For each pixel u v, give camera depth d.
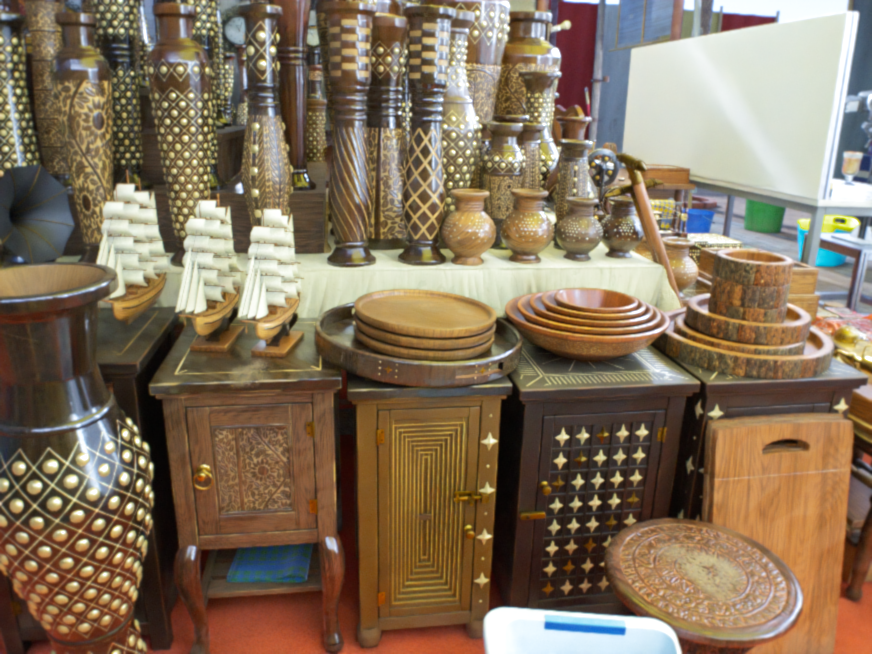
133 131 1.581
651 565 1.119
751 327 1.314
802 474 1.290
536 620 0.978
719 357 1.309
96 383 0.947
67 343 0.885
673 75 3.366
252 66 1.389
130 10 1.504
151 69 1.349
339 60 1.400
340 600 1.493
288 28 1.548
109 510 0.928
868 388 1.459
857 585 1.491
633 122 3.833
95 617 0.985
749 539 1.189
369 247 1.717
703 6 7.800
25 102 1.383
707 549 1.162
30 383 0.878
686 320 1.455
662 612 1.009
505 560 1.432
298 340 1.335
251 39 1.372
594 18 13.144
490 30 1.930
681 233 2.195
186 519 1.221
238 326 1.391
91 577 0.945
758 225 6.530
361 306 1.358
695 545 1.173
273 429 1.203
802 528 1.303
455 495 1.276
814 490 1.298
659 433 1.305
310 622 1.424
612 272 1.600
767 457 1.274
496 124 1.668
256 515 1.244
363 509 1.261
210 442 1.187
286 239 1.286
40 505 0.875
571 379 1.265
